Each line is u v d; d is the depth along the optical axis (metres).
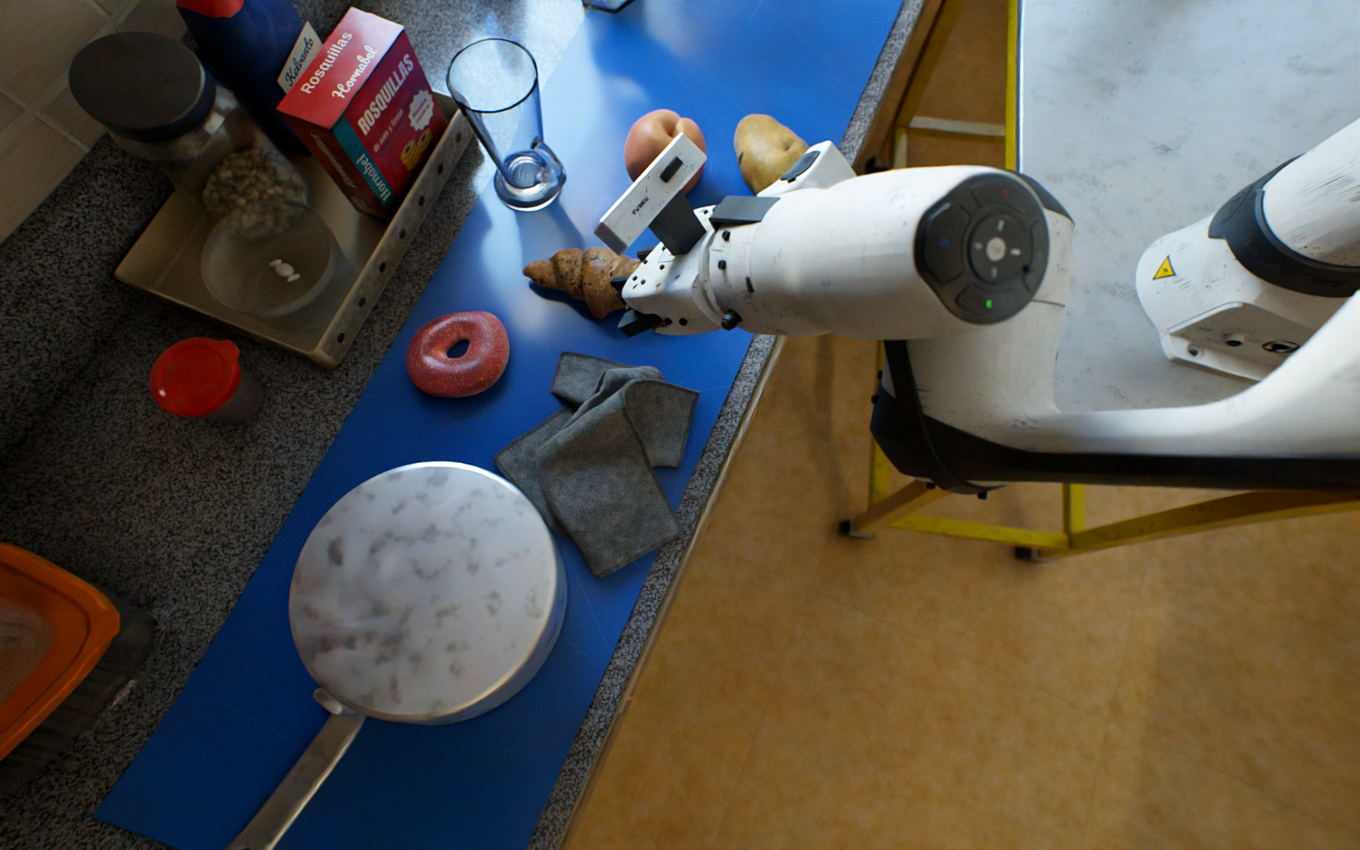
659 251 0.556
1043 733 1.385
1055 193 0.805
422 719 0.515
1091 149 0.820
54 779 0.600
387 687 0.519
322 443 0.675
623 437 0.625
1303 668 1.418
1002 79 1.821
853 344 1.620
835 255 0.358
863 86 0.781
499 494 0.577
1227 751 1.377
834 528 1.501
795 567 1.479
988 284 0.330
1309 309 0.663
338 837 0.579
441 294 0.716
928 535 1.495
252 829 0.573
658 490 0.643
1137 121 0.830
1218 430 0.318
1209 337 0.731
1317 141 0.815
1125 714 1.393
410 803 0.585
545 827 0.581
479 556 0.557
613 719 0.624
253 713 0.606
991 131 1.537
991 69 1.830
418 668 0.525
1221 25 0.862
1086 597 1.456
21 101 0.607
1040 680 1.412
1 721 0.538
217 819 0.584
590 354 0.695
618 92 0.782
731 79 0.785
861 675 1.418
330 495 0.658
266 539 0.650
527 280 0.719
